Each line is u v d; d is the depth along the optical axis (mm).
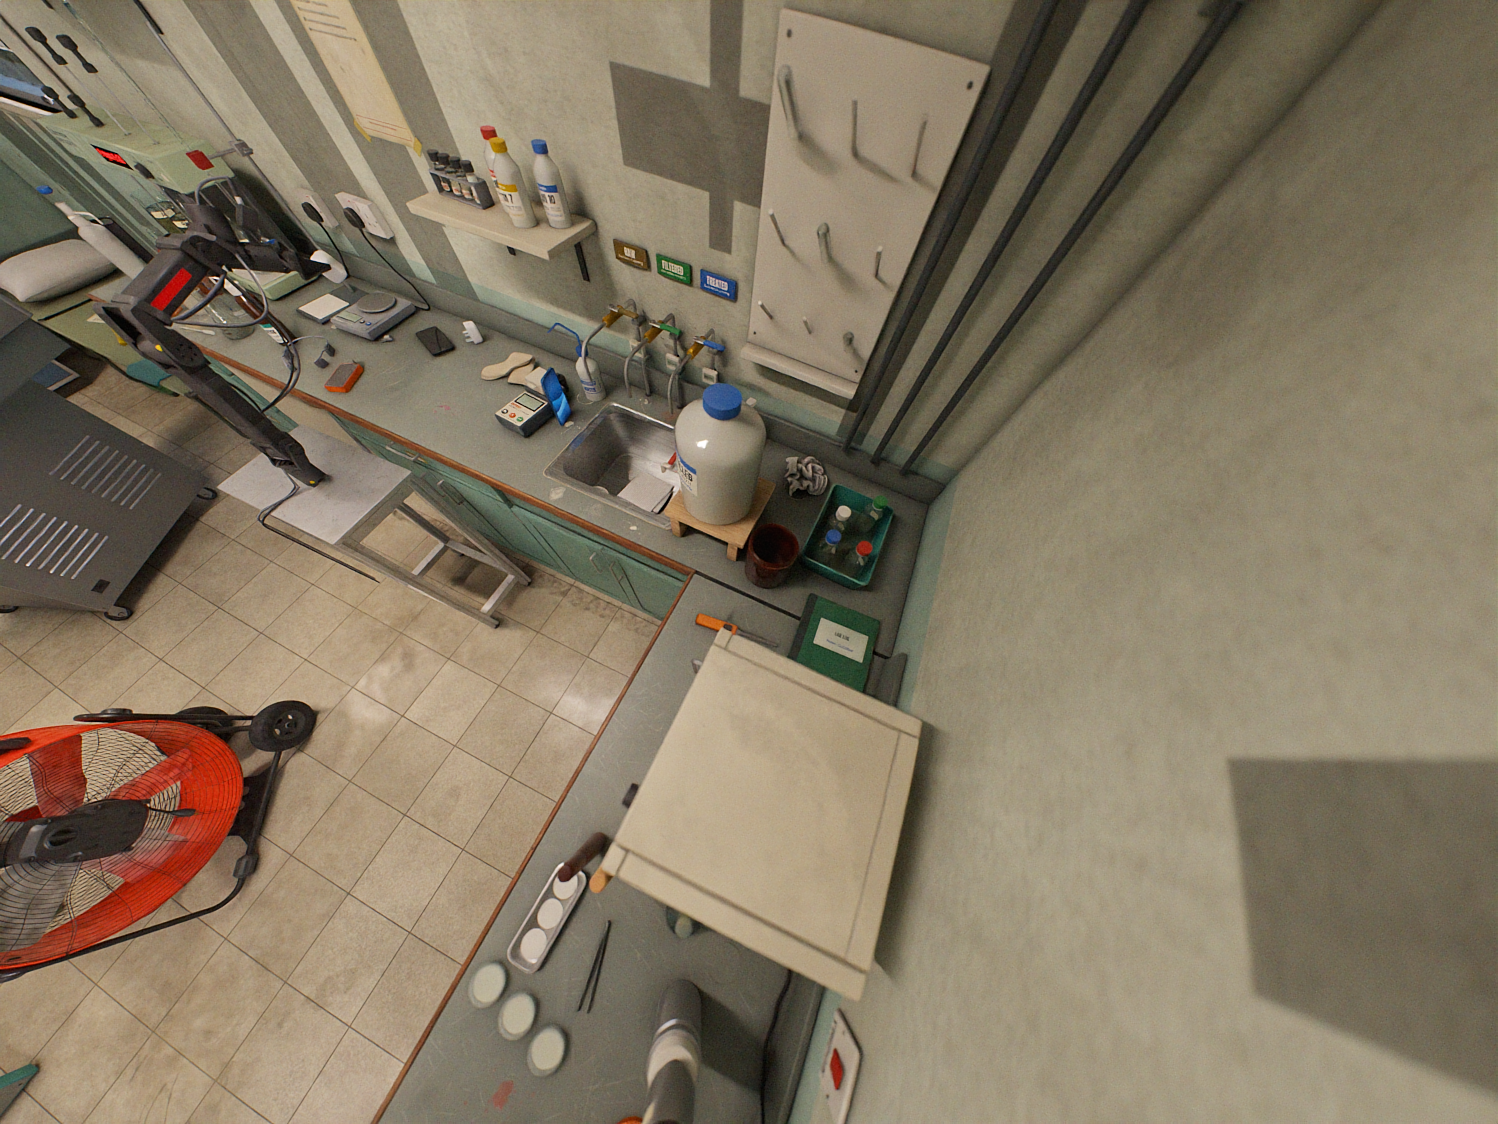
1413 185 253
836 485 1055
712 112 622
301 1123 1005
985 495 795
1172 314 466
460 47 677
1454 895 141
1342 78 339
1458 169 228
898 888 513
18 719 1349
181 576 1669
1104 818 302
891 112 532
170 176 963
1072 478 535
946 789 512
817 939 387
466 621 1725
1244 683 250
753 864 412
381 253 1228
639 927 643
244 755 1398
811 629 908
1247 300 365
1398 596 194
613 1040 575
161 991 1086
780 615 935
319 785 1386
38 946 863
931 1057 347
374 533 1869
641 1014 592
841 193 633
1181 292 464
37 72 1135
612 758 757
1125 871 270
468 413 1123
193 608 1614
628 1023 586
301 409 1583
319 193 1114
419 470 1322
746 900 396
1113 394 520
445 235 1063
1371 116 299
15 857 785
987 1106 280
